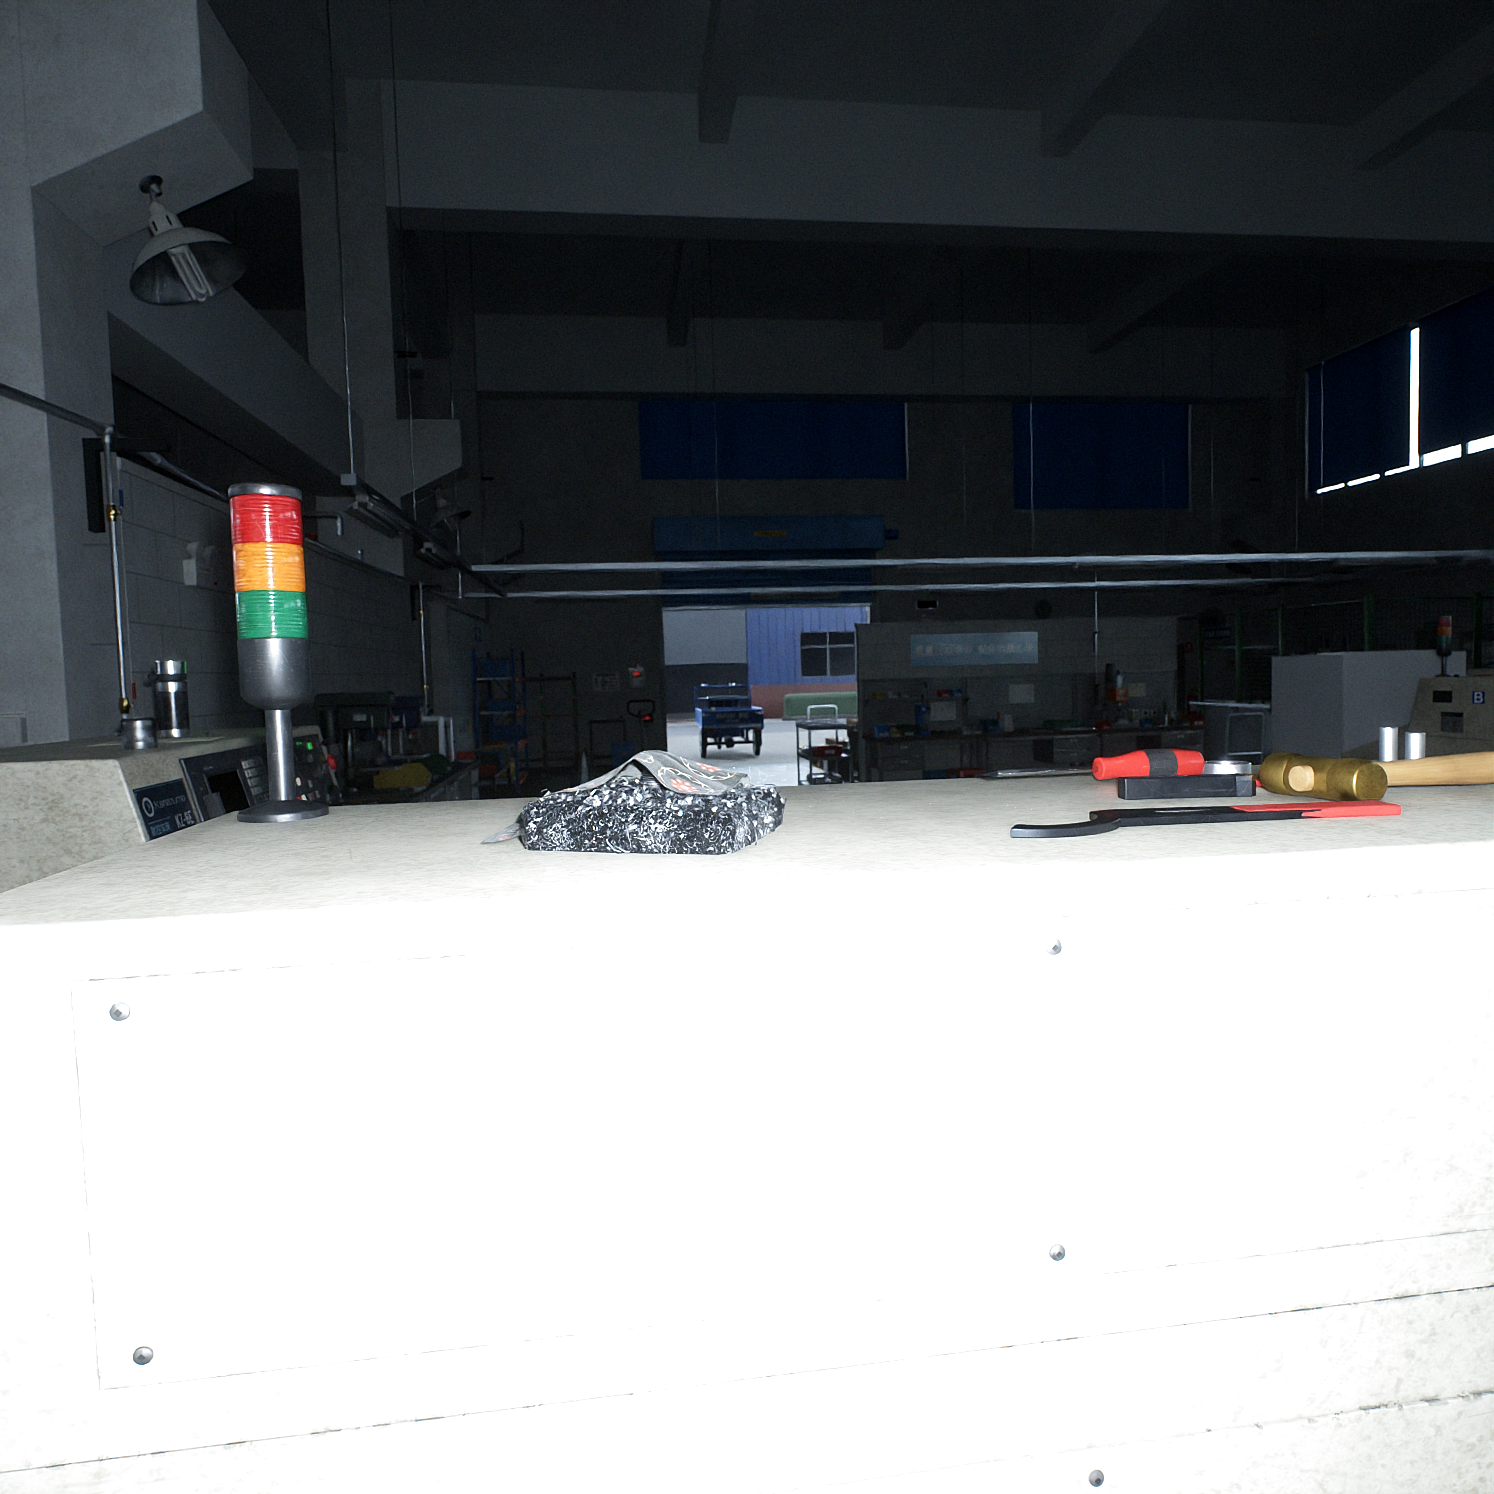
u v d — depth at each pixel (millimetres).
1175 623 11766
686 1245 495
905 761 10774
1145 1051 523
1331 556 11350
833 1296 507
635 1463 501
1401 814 651
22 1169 454
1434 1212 552
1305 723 6638
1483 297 13101
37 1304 458
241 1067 462
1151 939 520
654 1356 499
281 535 774
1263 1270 543
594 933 484
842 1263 507
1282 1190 538
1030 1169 518
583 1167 486
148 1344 463
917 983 504
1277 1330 546
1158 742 11216
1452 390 13634
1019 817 686
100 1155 455
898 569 10659
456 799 8022
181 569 4548
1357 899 535
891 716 11323
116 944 454
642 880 511
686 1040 490
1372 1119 544
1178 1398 540
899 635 11319
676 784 642
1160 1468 537
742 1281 500
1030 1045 514
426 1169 476
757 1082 496
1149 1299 534
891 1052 504
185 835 716
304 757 2402
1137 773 850
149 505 4256
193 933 459
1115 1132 523
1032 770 841
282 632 776
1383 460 14893
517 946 479
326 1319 473
